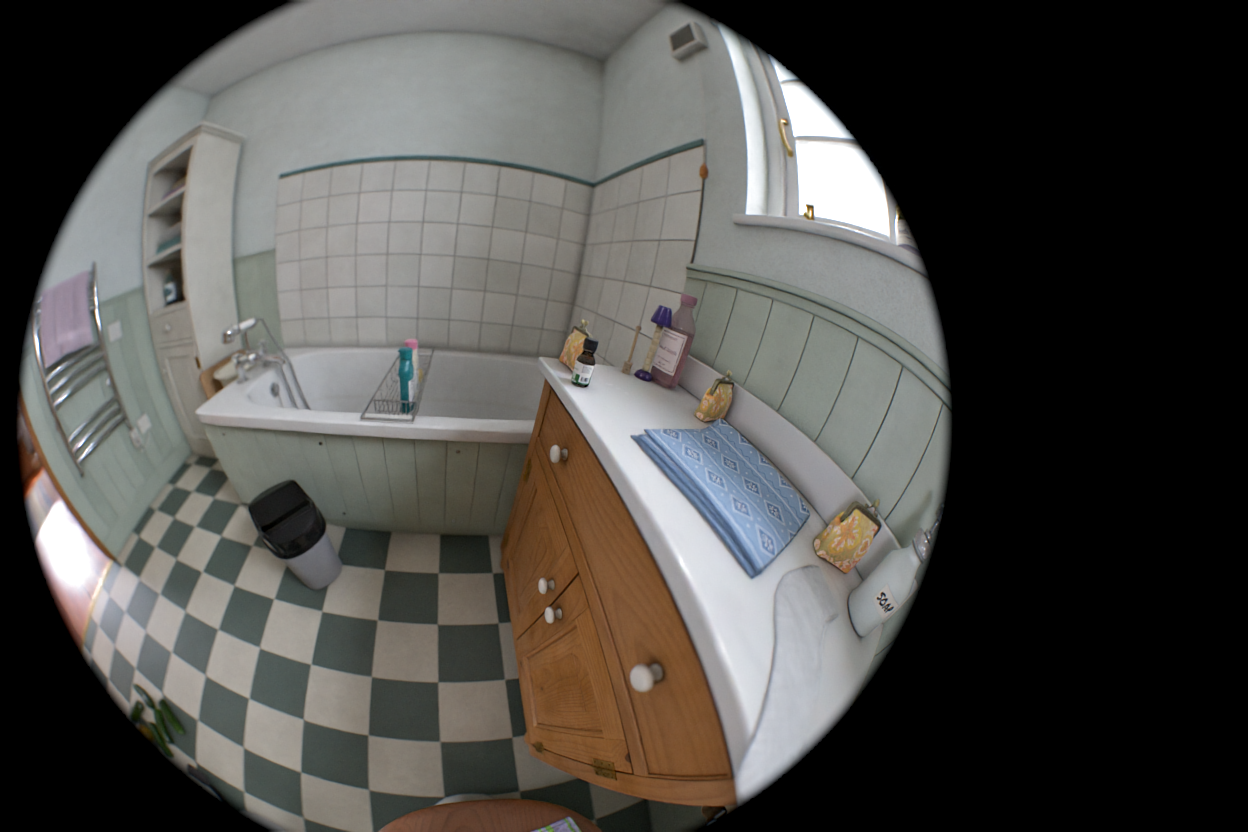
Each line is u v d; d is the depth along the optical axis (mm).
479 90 593
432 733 396
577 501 385
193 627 389
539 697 374
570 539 389
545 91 593
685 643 136
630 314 768
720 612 114
